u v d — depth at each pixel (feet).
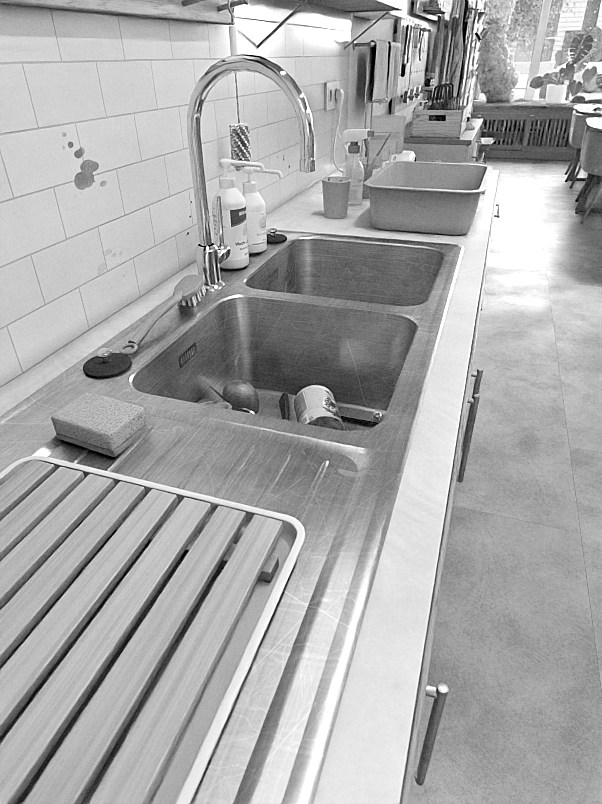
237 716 1.198
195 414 2.177
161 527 1.596
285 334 3.315
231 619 1.295
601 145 14.232
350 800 1.049
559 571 5.089
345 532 1.629
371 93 7.350
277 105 4.742
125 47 2.783
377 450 1.963
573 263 12.472
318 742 1.127
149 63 2.987
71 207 2.613
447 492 1.782
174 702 1.130
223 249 3.381
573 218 15.830
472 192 3.996
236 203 3.407
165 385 2.737
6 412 2.202
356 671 1.269
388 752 1.121
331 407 2.982
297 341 3.311
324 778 1.082
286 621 1.398
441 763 3.727
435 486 1.807
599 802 3.521
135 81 2.902
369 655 1.302
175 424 2.156
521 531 5.520
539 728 3.911
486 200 5.295
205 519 1.684
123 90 2.824
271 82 4.543
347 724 1.169
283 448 2.015
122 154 2.902
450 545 5.376
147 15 2.811
